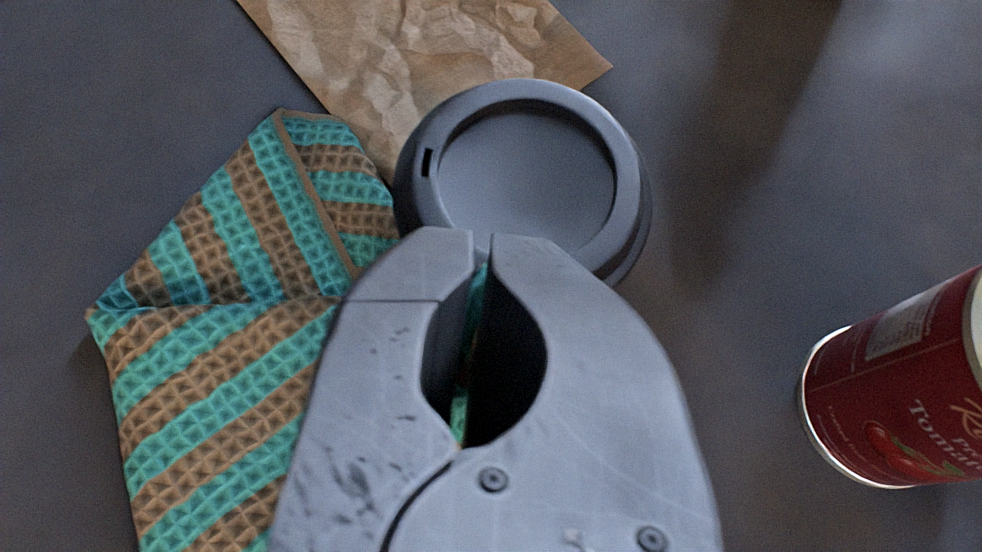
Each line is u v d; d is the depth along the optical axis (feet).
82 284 1.038
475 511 0.319
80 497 0.942
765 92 1.225
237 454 0.916
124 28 1.188
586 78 1.205
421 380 0.452
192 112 1.143
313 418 0.350
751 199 1.154
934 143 1.212
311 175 1.099
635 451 0.360
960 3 1.319
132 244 1.063
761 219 1.143
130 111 1.137
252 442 0.927
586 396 0.387
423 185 0.701
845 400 0.924
